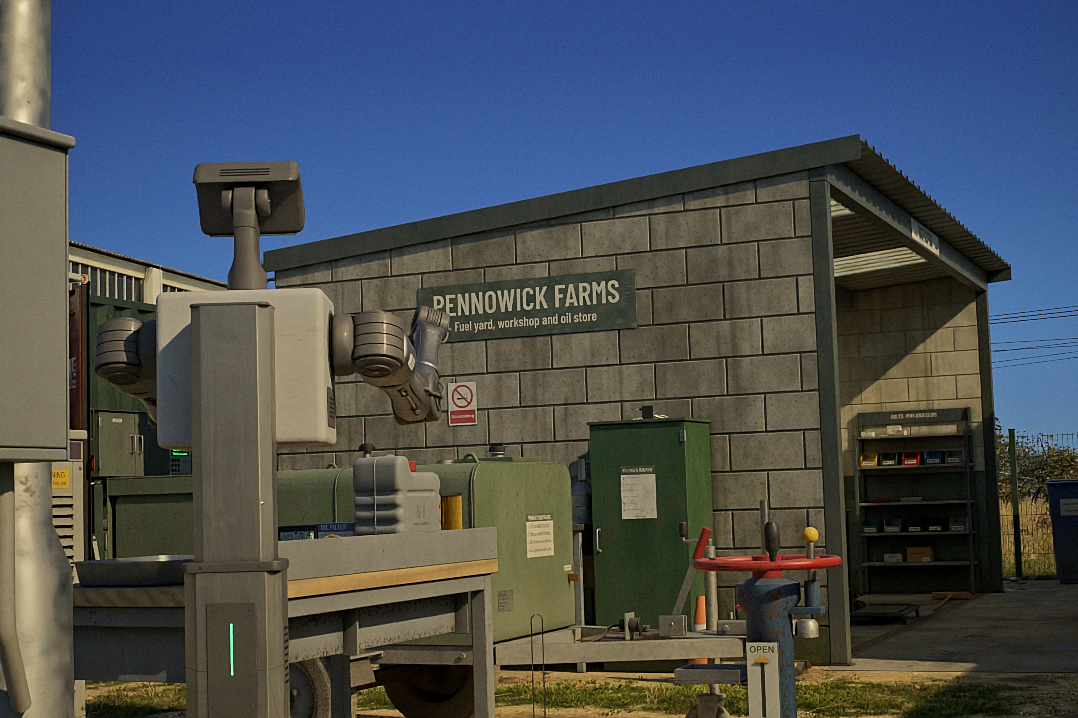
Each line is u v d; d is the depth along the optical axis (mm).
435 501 3838
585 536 9305
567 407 9839
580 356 9826
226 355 2623
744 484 9346
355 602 3435
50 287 1535
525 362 9975
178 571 3147
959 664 8904
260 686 2563
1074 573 15439
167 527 6489
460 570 3873
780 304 9329
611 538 9151
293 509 6248
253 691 2560
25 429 1491
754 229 9424
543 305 9945
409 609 3811
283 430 2719
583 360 9816
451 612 4007
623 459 9153
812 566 3312
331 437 2815
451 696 7165
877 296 15238
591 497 9516
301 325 2736
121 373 2798
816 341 9232
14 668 1535
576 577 6658
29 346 1504
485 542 4007
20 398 1488
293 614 3213
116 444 11383
